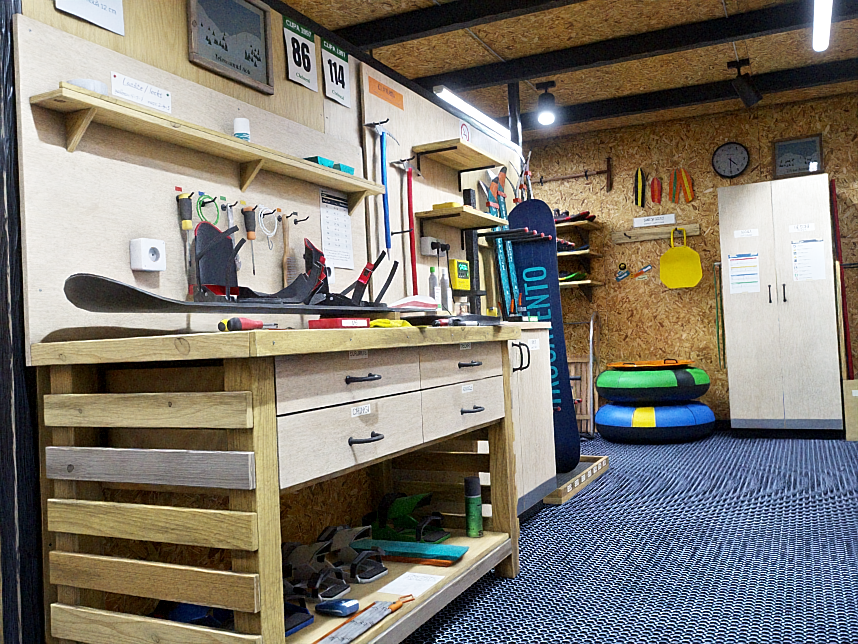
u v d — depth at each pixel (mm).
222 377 1607
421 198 3472
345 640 1719
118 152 1924
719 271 5681
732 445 5284
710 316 6061
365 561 2299
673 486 4019
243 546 1427
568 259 6506
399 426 1950
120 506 1570
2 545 1680
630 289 6342
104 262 1867
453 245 3766
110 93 1912
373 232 3062
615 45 4408
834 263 5673
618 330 6386
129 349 1542
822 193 5282
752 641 2023
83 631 1619
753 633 2073
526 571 2703
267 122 2477
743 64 4824
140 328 1957
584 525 3298
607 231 6427
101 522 1595
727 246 5556
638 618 2219
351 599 1937
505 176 4324
